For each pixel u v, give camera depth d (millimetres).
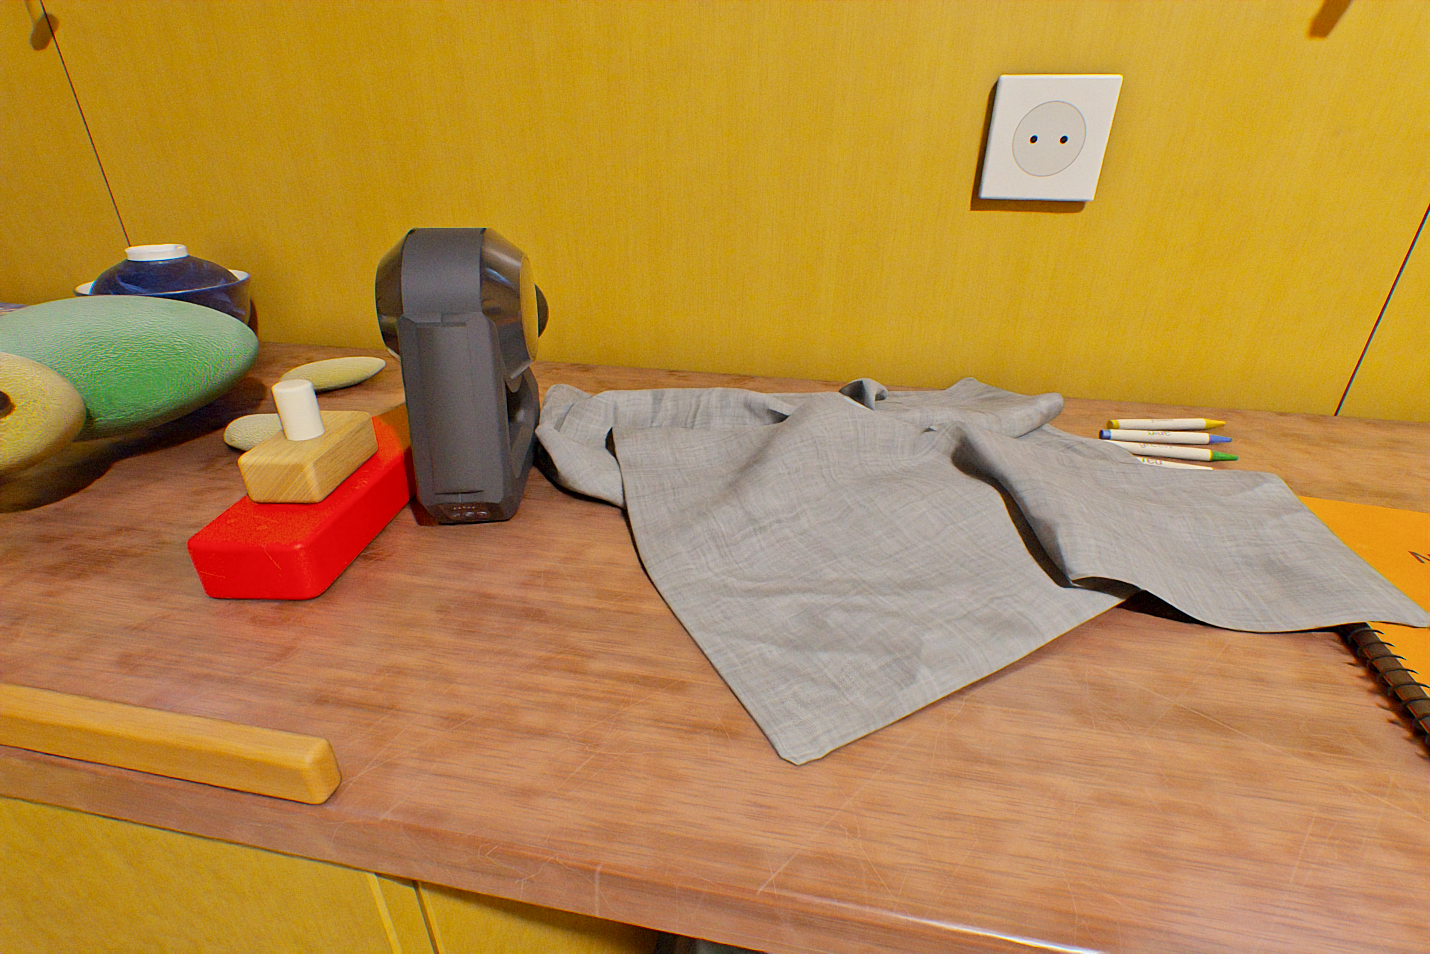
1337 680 273
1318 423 528
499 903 352
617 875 200
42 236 701
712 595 315
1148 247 520
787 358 612
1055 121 487
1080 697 263
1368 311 512
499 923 354
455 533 366
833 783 226
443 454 339
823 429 382
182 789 224
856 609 294
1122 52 471
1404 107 456
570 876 205
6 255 720
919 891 194
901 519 352
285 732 216
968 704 259
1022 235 533
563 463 398
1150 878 198
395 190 611
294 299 679
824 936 194
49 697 227
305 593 307
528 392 439
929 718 252
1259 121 474
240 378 471
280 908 267
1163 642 292
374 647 283
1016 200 523
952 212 535
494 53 545
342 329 684
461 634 291
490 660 277
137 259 569
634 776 227
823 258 568
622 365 645
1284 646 291
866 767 232
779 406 458
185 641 285
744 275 586
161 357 414
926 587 309
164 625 294
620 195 576
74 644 283
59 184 671
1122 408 553
